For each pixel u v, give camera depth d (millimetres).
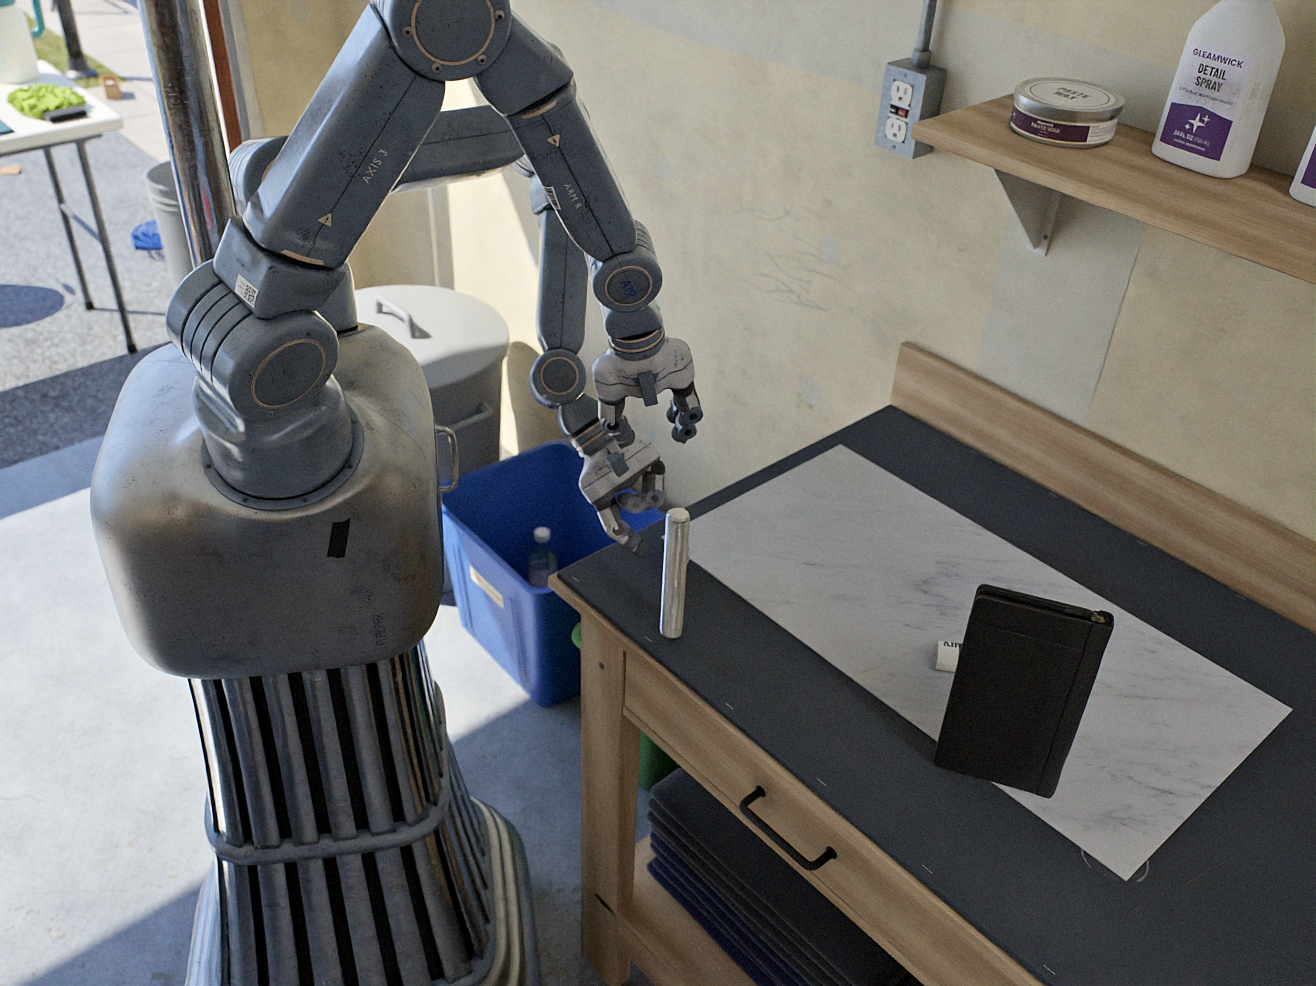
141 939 1992
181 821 2190
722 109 1957
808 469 1701
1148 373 1541
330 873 1561
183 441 1178
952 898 1131
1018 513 1639
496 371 2509
